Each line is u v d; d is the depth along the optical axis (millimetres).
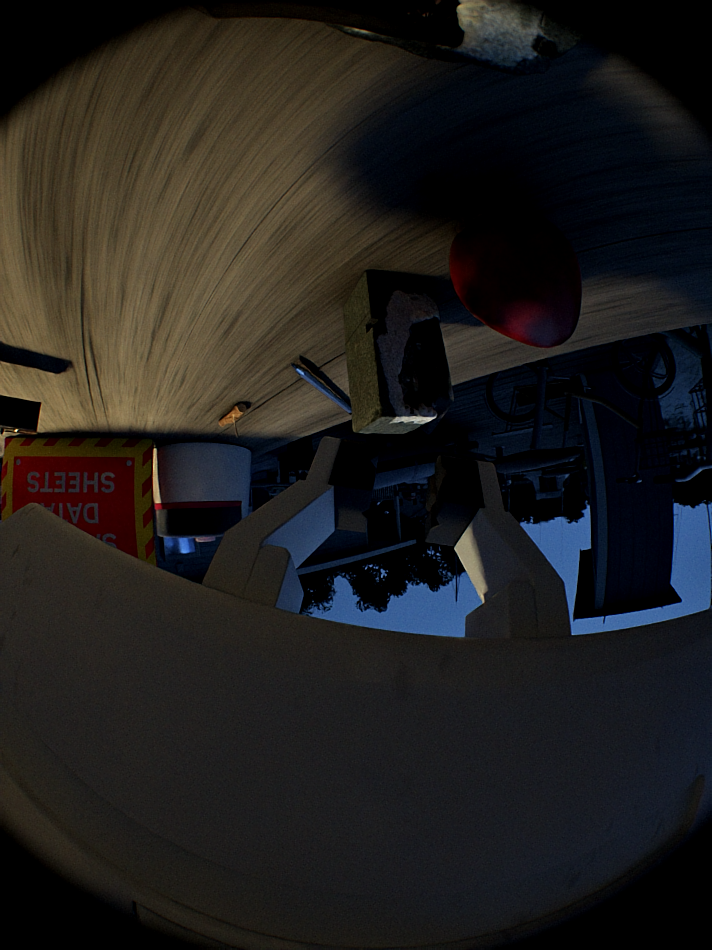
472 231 65
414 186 64
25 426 108
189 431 344
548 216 64
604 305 110
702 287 51
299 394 266
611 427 1744
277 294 124
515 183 54
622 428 1667
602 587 1710
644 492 1516
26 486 217
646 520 1487
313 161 53
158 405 240
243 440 427
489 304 76
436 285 122
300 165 54
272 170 54
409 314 117
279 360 195
